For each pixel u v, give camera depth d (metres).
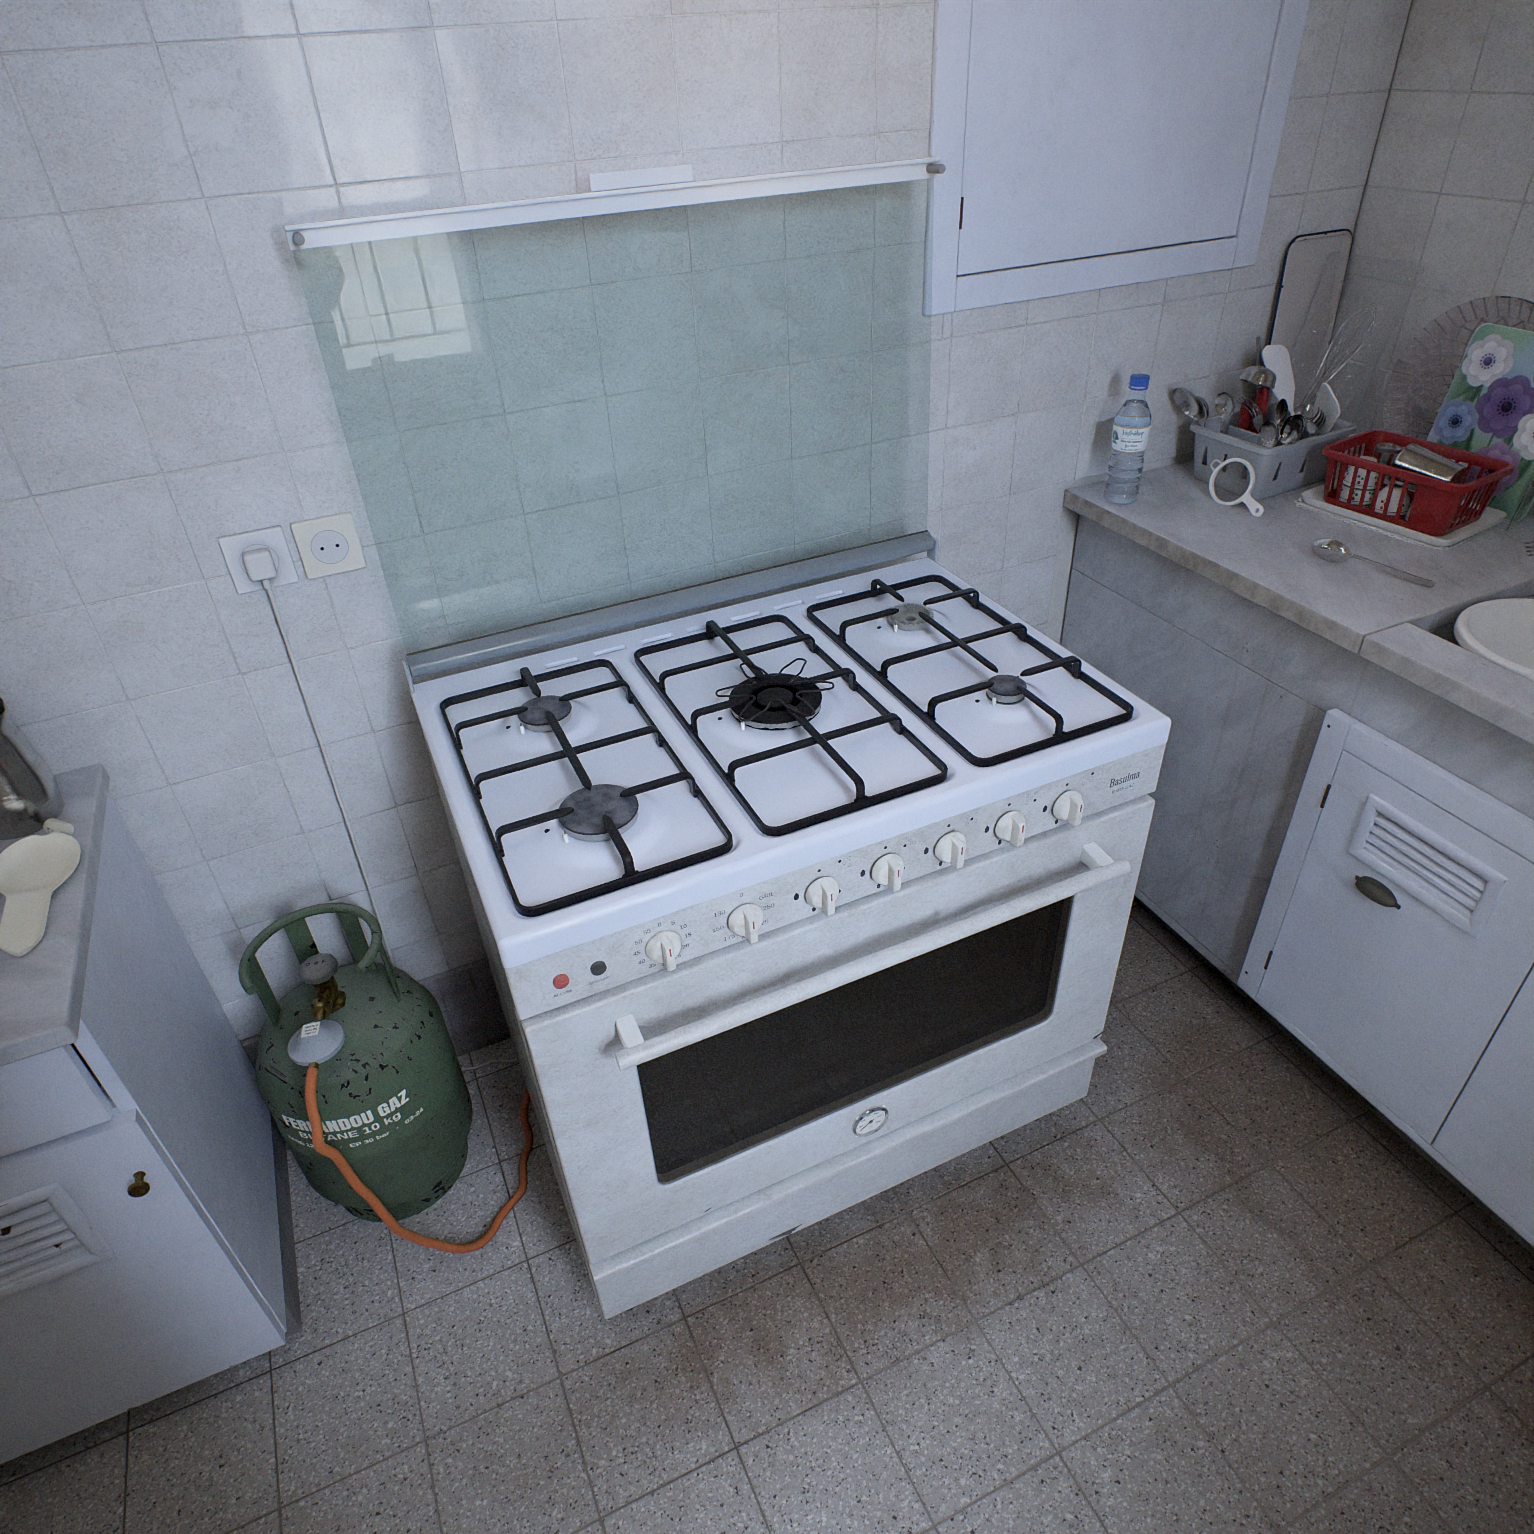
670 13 1.297
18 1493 1.463
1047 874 1.391
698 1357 1.579
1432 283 1.842
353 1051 1.576
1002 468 1.891
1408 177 1.828
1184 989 2.131
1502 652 1.558
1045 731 1.336
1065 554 2.079
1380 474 1.737
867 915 1.274
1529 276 1.695
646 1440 1.487
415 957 1.910
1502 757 1.376
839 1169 1.538
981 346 1.738
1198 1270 1.651
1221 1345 1.556
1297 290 1.957
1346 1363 1.525
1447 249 1.802
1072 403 1.882
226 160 1.186
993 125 1.539
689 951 1.182
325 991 1.581
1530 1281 1.608
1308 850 1.700
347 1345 1.618
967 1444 1.463
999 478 1.900
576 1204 1.333
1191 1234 1.701
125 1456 1.499
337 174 1.238
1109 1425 1.474
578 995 1.144
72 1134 1.193
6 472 1.253
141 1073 1.268
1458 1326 1.559
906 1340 1.585
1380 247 1.910
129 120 1.132
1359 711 1.563
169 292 1.229
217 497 1.368
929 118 1.501
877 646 1.541
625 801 1.213
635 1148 1.324
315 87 1.185
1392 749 1.502
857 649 1.537
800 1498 1.418
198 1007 1.616
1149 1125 1.873
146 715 1.476
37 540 1.305
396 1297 1.678
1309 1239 1.683
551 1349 1.600
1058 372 1.832
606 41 1.283
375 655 1.574
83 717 1.441
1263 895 1.856
